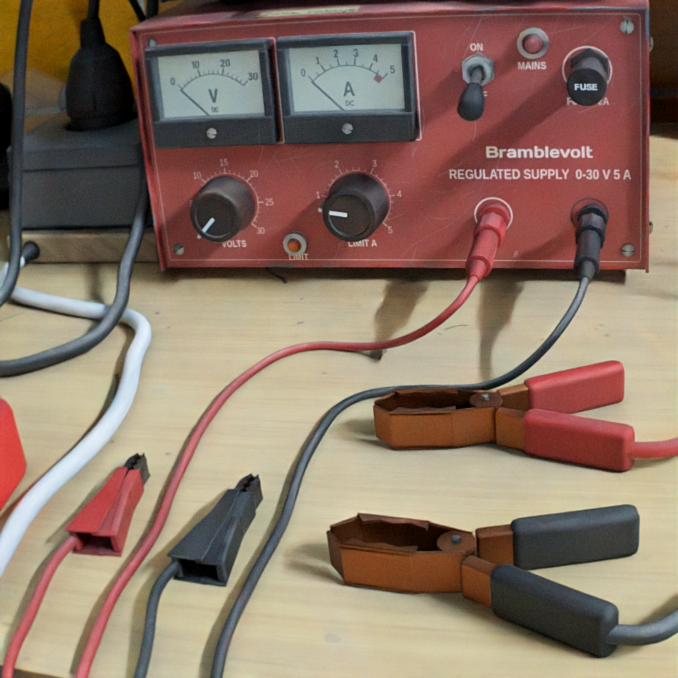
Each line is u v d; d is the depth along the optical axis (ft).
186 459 1.240
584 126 1.544
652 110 2.575
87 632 0.981
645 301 1.589
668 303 1.580
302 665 0.945
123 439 1.301
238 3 1.641
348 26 1.522
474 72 1.504
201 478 1.221
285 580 1.055
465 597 1.013
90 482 1.217
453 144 1.578
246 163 1.627
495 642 0.967
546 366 1.427
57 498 1.187
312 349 1.493
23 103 1.647
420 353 1.474
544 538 1.038
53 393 1.411
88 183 1.773
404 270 1.726
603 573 1.048
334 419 1.330
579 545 1.047
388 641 0.973
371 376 1.423
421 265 1.663
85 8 2.636
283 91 1.549
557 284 1.654
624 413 1.314
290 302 1.638
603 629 0.920
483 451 1.254
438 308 1.597
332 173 1.618
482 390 1.277
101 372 1.461
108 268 1.796
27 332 1.586
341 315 1.590
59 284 1.746
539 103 1.538
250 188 1.643
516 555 1.044
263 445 1.281
